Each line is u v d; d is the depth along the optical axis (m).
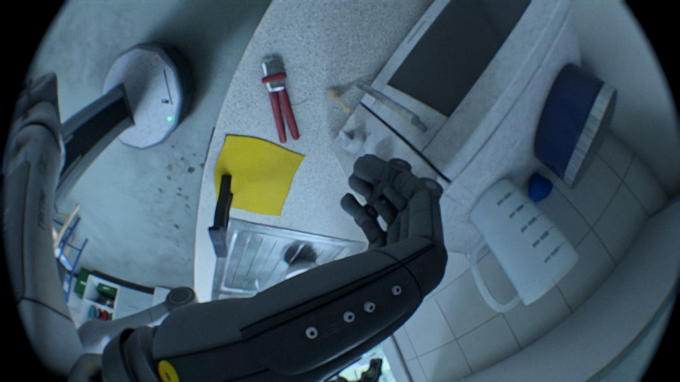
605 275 0.167
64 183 0.218
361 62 0.332
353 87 0.365
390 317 0.055
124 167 0.931
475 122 0.176
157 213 1.298
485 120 0.168
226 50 0.806
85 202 0.847
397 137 0.269
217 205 0.344
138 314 0.297
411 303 0.060
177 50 0.630
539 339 0.256
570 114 0.135
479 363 0.353
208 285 0.668
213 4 0.588
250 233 0.554
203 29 0.666
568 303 0.231
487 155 0.203
